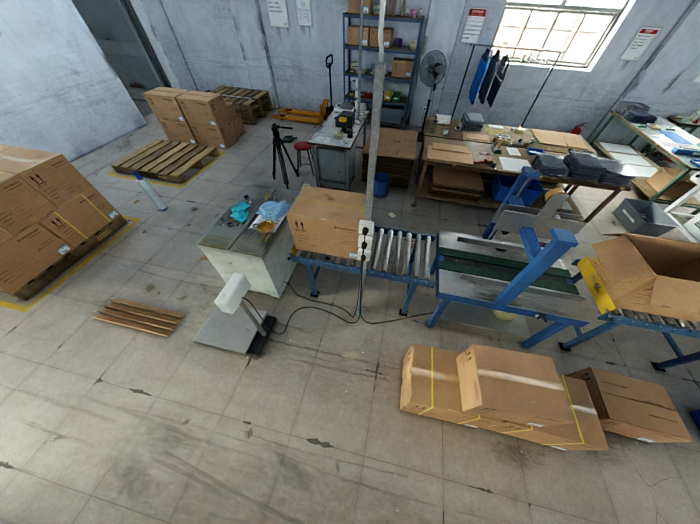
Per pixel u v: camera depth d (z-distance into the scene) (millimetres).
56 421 1720
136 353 2042
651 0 3572
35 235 2291
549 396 1324
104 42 5083
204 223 3122
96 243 2790
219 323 2141
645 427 1580
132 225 3048
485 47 4334
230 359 2039
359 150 4614
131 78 5549
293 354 2085
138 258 2708
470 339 2233
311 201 1863
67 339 2097
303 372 1994
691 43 3721
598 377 1774
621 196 3907
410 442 1717
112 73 4300
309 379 1961
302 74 5280
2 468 1551
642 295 1609
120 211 3214
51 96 3631
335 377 1978
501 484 1590
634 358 2174
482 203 3306
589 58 4292
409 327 2285
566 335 2295
